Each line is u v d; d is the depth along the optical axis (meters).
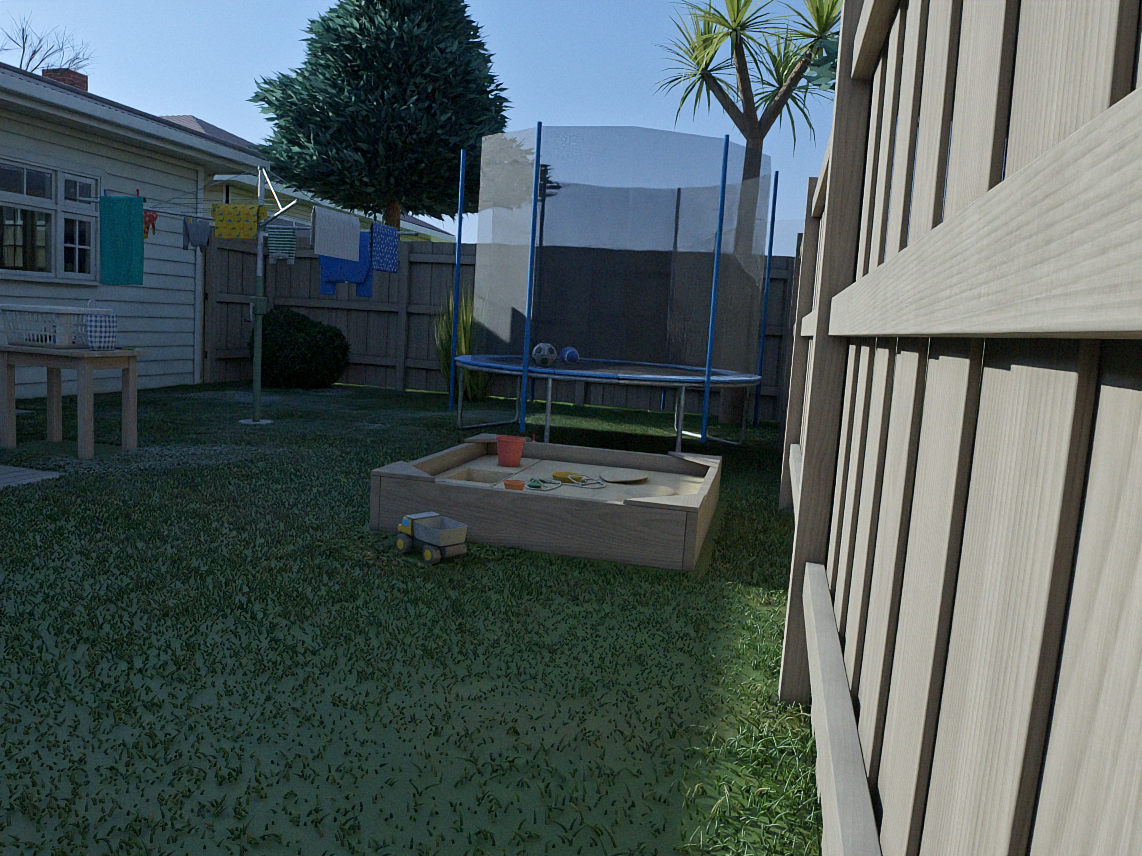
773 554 3.552
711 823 1.566
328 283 7.266
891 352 1.230
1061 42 0.518
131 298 8.083
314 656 2.216
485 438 4.654
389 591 2.736
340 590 2.755
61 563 2.822
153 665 2.066
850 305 1.423
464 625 2.466
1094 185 0.324
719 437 7.374
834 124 1.914
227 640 2.242
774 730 1.916
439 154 9.937
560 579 3.001
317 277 10.074
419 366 9.791
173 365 8.765
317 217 5.555
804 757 1.836
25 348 4.606
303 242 10.061
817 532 2.017
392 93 9.613
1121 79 0.430
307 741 1.774
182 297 8.801
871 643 1.121
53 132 7.006
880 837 0.899
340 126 9.534
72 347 4.712
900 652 0.971
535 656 2.299
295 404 7.710
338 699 1.979
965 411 0.716
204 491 4.041
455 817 1.537
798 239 6.343
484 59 10.956
